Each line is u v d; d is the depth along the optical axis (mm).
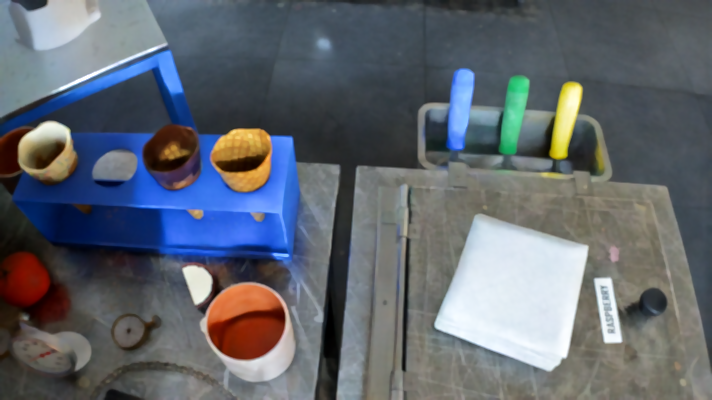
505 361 508
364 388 521
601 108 1981
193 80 2018
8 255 591
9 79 860
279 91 1986
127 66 895
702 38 2293
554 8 2347
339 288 1537
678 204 1727
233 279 587
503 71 2079
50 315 550
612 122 1940
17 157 633
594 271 566
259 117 1910
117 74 896
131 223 620
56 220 607
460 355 512
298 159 1803
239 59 2088
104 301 564
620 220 605
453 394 489
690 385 488
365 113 1929
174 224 621
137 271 588
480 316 495
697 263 1592
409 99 1974
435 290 552
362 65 2076
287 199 552
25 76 864
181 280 584
